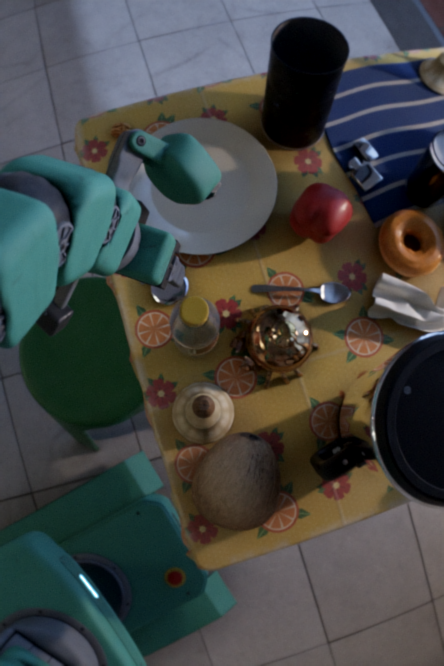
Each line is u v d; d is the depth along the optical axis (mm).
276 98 713
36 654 628
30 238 290
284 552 1432
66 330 1071
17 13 1729
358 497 735
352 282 790
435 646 1384
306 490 735
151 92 1667
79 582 763
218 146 815
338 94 847
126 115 828
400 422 467
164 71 1683
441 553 1438
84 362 1061
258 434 747
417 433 466
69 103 1653
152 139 466
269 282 786
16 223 285
